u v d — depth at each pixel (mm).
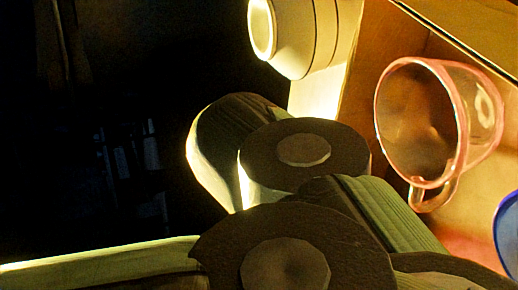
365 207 71
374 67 377
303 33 401
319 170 80
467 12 288
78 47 1596
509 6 299
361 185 76
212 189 100
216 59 1977
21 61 6860
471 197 365
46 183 14969
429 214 417
